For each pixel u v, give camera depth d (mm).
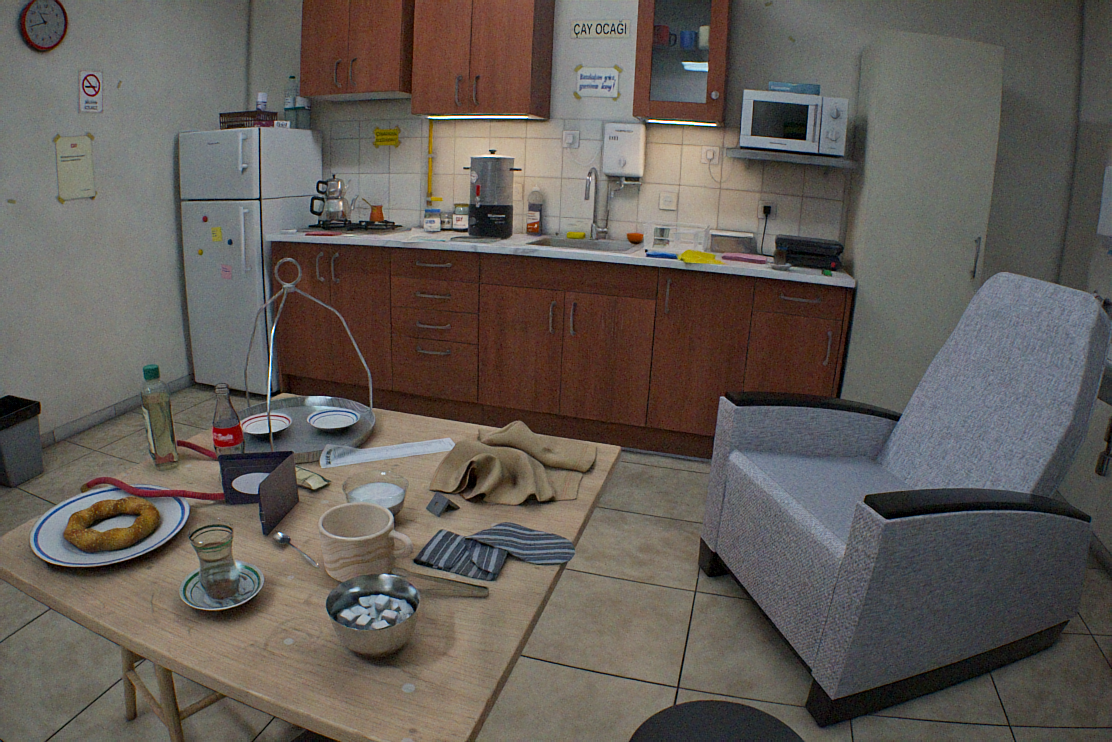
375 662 672
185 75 3150
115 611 686
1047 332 1625
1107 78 2223
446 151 3429
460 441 1151
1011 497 1413
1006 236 2798
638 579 2069
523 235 3373
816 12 2766
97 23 2513
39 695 1284
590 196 3297
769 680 1617
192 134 3089
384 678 649
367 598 720
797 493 1665
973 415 1786
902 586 1331
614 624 1844
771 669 1658
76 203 2644
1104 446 2200
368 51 3064
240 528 906
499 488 1073
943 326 2530
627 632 1810
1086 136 2462
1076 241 2580
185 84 3166
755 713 952
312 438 1229
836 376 2654
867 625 1343
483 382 3095
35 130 2339
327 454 1146
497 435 1167
